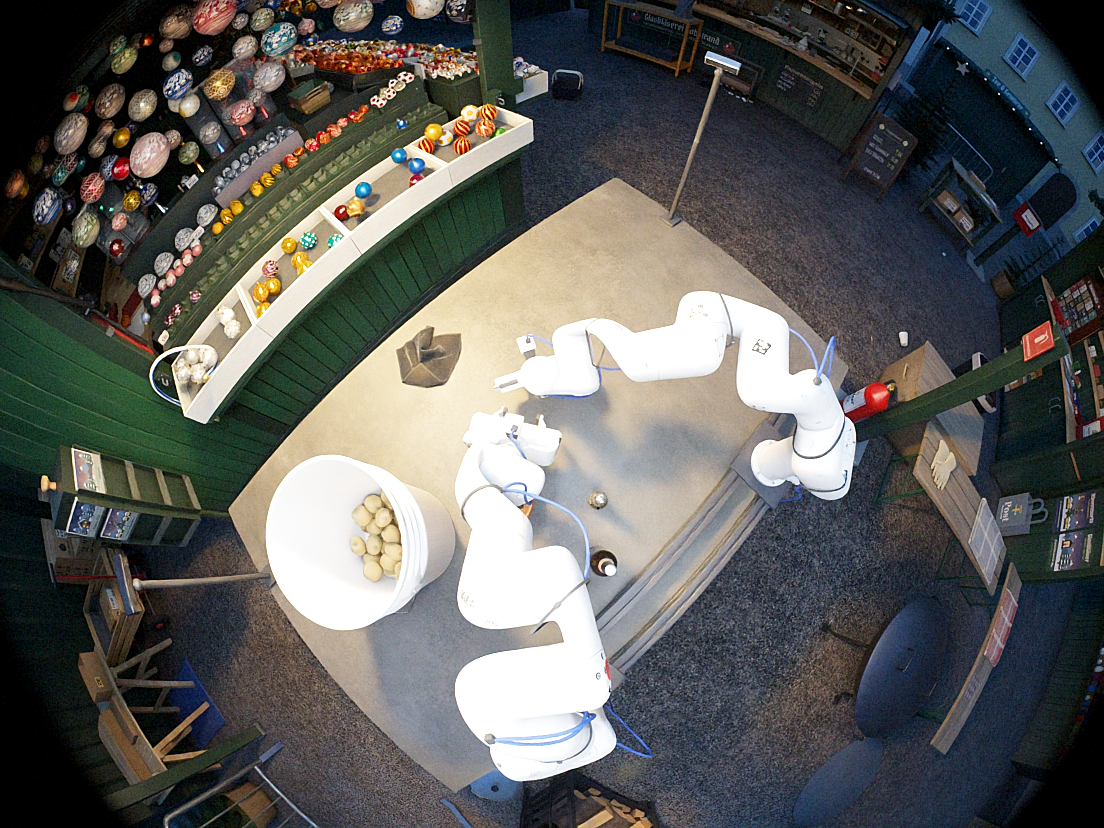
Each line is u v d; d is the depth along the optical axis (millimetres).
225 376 804
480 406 957
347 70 861
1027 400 1521
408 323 1027
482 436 749
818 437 525
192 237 780
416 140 1047
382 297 1545
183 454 982
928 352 1491
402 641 763
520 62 1151
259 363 910
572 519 878
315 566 593
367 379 972
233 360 803
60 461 287
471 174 1099
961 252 2498
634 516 883
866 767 1076
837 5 2024
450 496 885
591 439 938
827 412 499
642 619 804
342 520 740
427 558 590
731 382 997
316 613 474
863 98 2098
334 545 693
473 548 412
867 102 2097
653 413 963
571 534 866
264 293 809
